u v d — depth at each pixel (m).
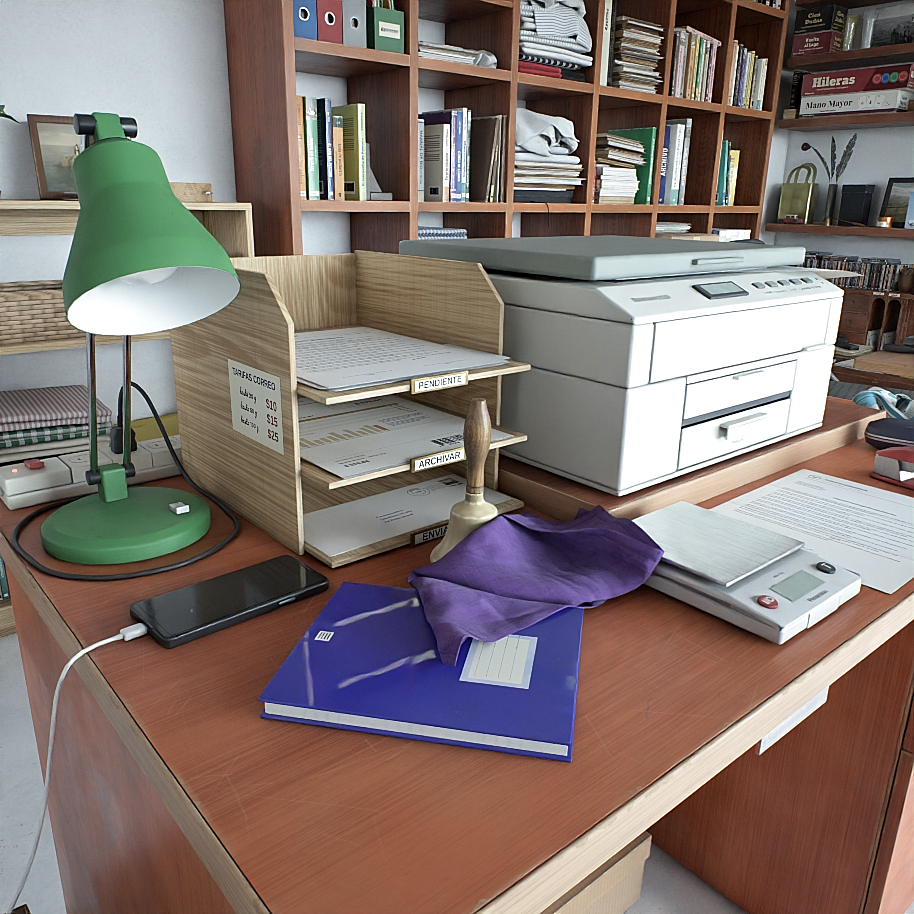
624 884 1.217
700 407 0.884
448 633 0.569
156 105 2.163
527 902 0.406
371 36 2.192
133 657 0.589
